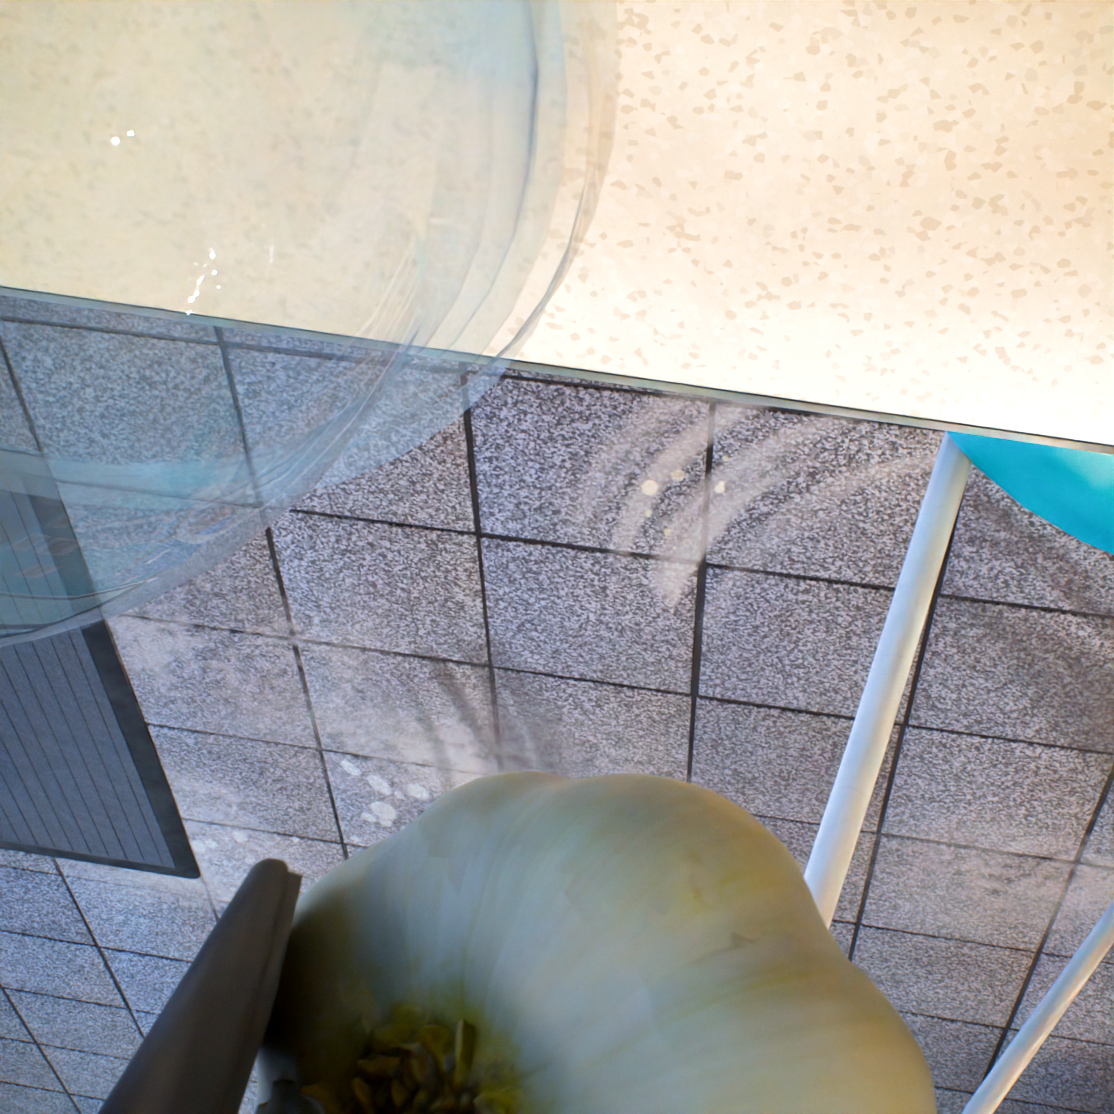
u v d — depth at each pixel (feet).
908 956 6.695
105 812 6.955
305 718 6.155
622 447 4.754
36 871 7.564
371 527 5.234
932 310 0.951
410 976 0.348
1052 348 0.957
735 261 0.950
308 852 6.942
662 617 5.314
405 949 0.351
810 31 0.831
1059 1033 6.960
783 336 0.986
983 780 5.676
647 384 1.040
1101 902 6.127
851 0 0.815
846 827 2.206
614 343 1.015
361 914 0.367
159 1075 0.300
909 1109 0.319
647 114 0.886
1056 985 2.189
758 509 4.848
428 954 0.346
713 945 0.322
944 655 5.203
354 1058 0.351
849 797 2.224
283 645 5.819
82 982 8.430
